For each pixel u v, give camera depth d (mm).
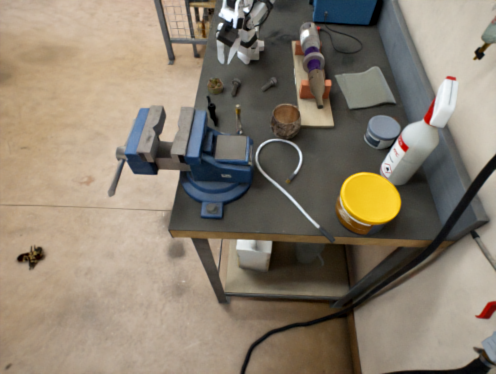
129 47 2404
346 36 1038
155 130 601
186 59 2333
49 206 1622
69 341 1282
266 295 1222
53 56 2313
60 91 2111
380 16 1049
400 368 866
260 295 1225
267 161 741
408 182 714
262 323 1328
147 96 2101
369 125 746
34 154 1809
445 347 676
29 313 1342
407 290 836
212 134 627
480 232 576
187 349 1268
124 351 1260
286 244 1337
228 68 932
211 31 1039
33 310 1347
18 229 1549
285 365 1243
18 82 2140
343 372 1234
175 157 565
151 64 2293
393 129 742
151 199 1657
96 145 1856
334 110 841
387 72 936
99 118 1979
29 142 1858
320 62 845
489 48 591
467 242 608
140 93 2116
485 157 572
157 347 1270
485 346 511
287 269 1277
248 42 866
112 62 2298
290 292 1226
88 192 1674
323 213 665
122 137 1895
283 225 647
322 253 1318
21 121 1948
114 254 1485
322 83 784
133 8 2717
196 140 583
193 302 1370
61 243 1511
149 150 558
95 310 1344
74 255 1478
